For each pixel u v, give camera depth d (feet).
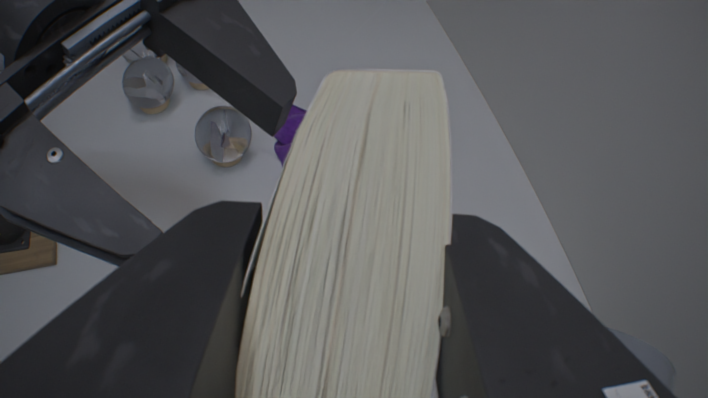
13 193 0.402
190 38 0.559
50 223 0.407
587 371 0.199
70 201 0.424
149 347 0.197
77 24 0.500
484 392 0.189
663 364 1.039
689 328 1.388
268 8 2.622
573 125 1.868
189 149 2.022
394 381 0.275
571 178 1.946
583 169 1.859
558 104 1.935
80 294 1.599
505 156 2.316
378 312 0.282
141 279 0.241
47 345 0.187
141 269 0.249
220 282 0.245
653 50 1.367
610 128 1.659
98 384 0.173
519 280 0.264
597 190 1.796
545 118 2.043
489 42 2.348
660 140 1.427
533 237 2.086
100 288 0.230
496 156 2.305
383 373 0.275
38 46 0.468
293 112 2.219
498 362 0.204
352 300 0.282
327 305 0.280
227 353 0.242
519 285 0.260
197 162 1.994
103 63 0.549
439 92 0.315
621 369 0.199
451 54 2.668
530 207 2.174
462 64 2.637
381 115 0.307
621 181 1.653
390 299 0.285
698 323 1.346
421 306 0.286
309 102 2.280
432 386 0.276
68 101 2.048
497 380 0.194
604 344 0.216
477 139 2.342
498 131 2.400
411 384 0.275
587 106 1.760
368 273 0.286
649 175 1.506
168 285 0.239
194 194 1.911
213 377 0.213
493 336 0.220
